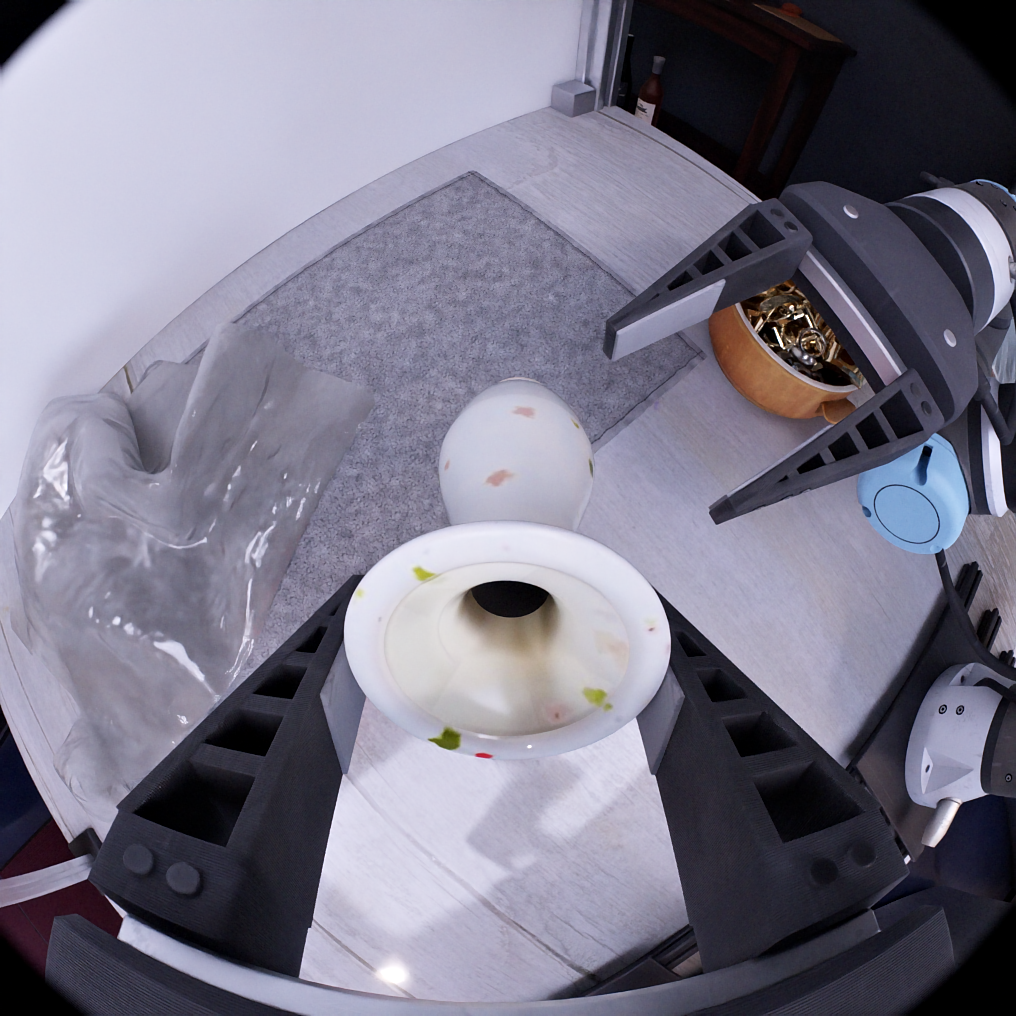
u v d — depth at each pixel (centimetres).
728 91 104.1
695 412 34.9
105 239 25.7
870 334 11.5
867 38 46.8
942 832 17.9
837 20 49.1
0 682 28.5
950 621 27.5
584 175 42.1
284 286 38.1
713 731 5.7
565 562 6.3
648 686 7.3
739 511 10.6
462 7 27.3
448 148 43.5
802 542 32.3
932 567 31.4
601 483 33.6
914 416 10.0
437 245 38.8
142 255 30.0
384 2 23.1
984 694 20.0
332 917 25.2
